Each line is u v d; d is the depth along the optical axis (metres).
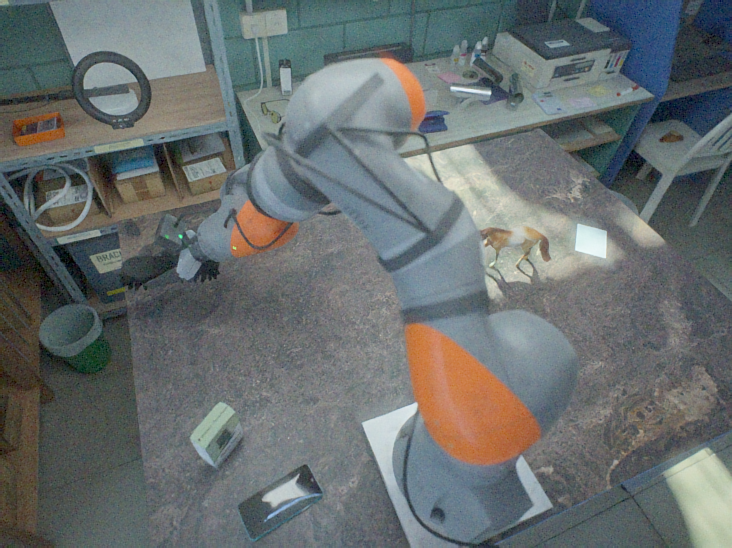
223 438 0.889
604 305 1.226
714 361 1.129
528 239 1.208
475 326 0.581
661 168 2.385
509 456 0.588
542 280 1.274
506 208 1.457
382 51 2.011
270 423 0.993
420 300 0.604
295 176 0.719
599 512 1.709
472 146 1.661
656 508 1.724
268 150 0.762
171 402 1.015
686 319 1.207
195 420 0.991
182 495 0.897
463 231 0.598
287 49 1.962
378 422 0.985
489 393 0.566
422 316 0.599
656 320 1.201
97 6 1.579
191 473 0.923
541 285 1.262
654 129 2.563
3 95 1.669
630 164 3.075
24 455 1.640
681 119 2.686
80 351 1.824
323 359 1.095
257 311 1.175
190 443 0.960
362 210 0.597
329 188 0.598
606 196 1.511
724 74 2.350
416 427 0.859
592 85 2.150
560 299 1.234
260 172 0.766
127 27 1.647
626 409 1.042
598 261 1.326
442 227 0.581
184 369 1.066
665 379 1.093
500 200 1.480
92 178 1.629
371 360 1.098
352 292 1.224
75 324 1.966
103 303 2.070
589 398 1.056
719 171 2.453
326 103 0.558
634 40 2.200
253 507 0.879
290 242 1.331
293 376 1.064
